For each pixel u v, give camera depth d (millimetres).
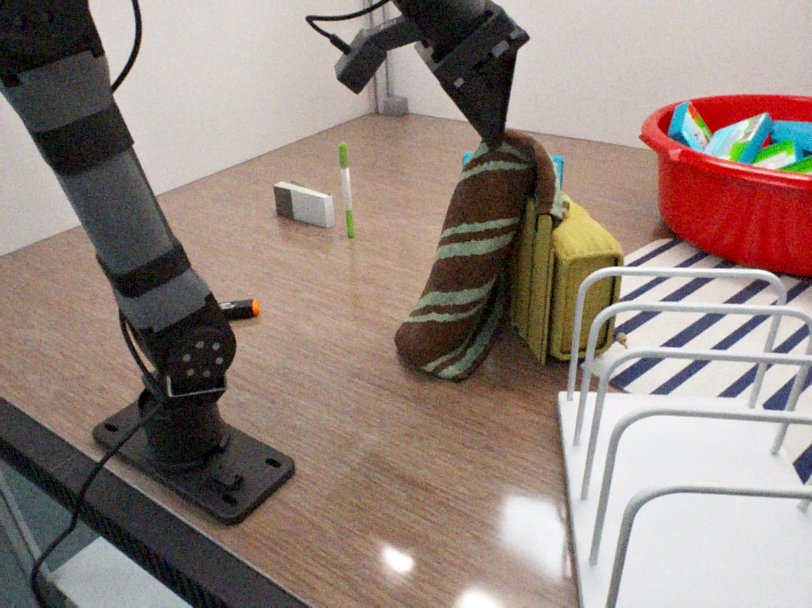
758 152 865
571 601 449
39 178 958
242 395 653
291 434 602
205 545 503
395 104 1480
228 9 1143
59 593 1132
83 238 987
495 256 641
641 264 848
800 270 787
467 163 634
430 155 1254
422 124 1433
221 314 516
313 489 544
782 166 794
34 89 380
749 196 766
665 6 1117
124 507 538
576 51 1236
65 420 630
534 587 459
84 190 423
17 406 654
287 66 1287
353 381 666
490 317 736
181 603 1083
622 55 1191
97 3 959
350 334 739
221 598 464
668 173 868
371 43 537
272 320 770
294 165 1234
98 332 762
